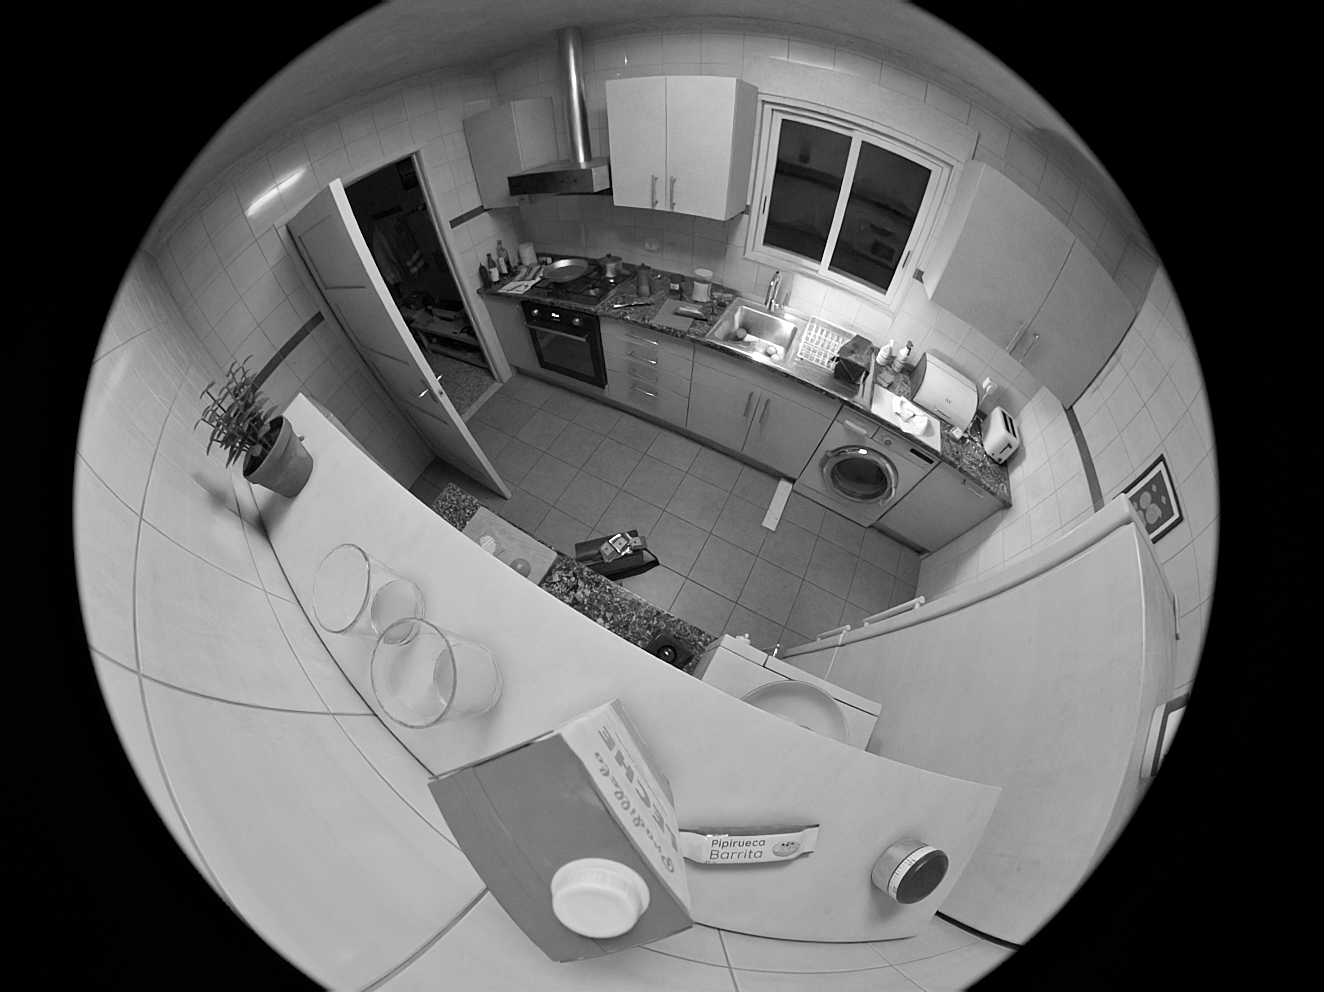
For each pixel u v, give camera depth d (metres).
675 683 0.270
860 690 0.817
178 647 0.063
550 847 0.074
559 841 0.076
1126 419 0.339
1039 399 0.990
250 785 0.056
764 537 2.071
